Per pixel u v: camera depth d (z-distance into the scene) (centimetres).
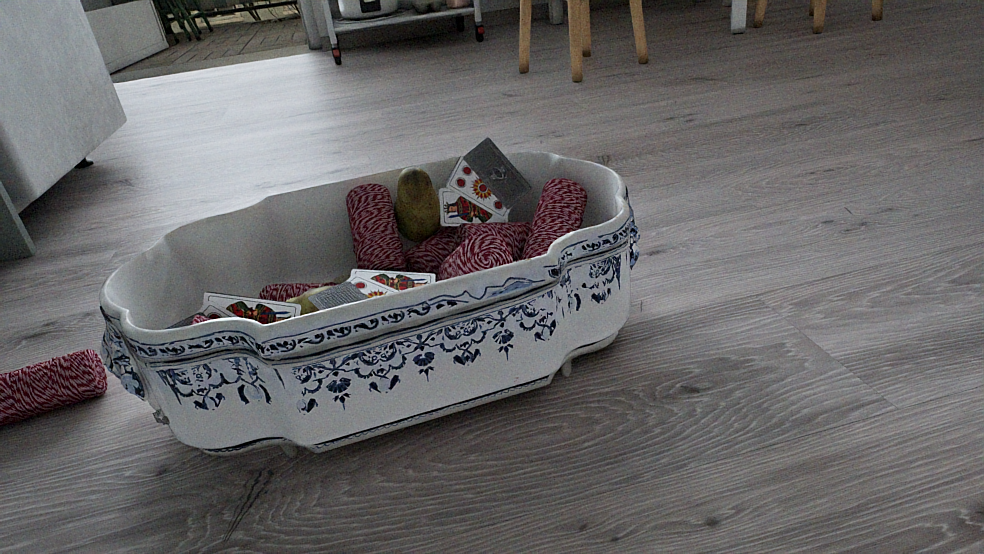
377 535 44.8
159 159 142.4
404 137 134.9
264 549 44.9
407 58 225.6
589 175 65.8
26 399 59.5
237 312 52.9
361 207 65.8
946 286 63.6
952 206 78.5
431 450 51.6
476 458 50.2
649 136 116.4
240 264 66.5
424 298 45.8
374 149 129.6
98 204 118.8
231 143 147.6
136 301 56.3
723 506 43.6
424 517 45.7
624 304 56.6
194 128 166.0
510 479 47.9
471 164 69.1
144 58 317.4
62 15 124.5
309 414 47.4
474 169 69.1
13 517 50.5
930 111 110.8
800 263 70.7
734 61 162.2
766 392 53.0
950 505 41.6
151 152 148.9
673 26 220.4
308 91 192.6
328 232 70.7
